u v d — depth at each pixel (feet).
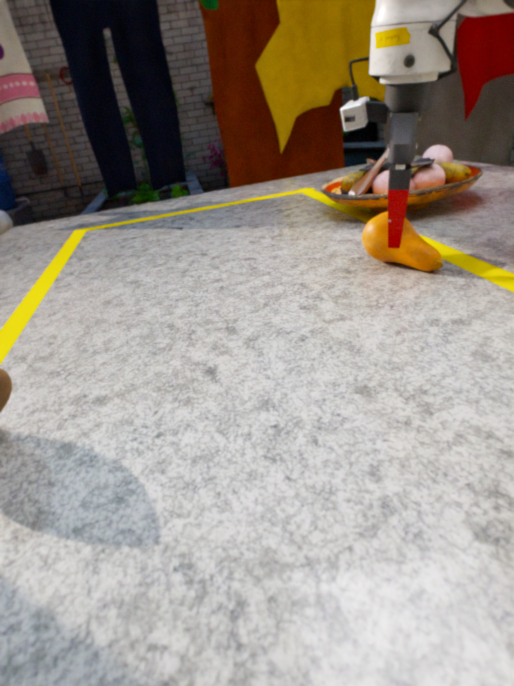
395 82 1.777
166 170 7.891
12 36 4.850
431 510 0.906
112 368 1.645
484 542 0.828
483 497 0.915
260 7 7.249
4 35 4.816
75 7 6.880
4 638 0.798
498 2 1.603
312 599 0.780
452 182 2.990
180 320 1.946
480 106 8.297
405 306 1.748
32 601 0.854
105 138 7.686
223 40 7.393
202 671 0.704
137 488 1.081
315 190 4.205
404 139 1.751
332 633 0.726
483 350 1.395
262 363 1.520
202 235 3.271
